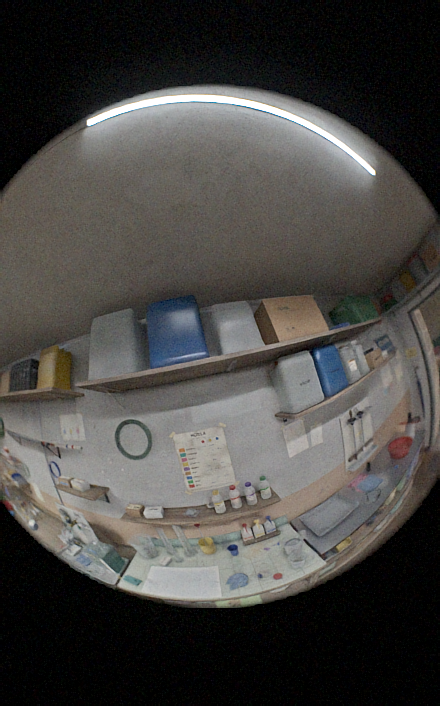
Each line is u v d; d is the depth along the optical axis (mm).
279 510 599
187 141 183
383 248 606
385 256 689
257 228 576
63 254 397
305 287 1104
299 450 765
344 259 793
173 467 723
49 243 309
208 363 655
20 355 811
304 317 767
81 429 741
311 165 238
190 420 834
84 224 340
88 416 785
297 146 170
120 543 371
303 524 446
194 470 722
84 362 918
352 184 246
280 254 748
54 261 396
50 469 518
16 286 333
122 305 855
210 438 799
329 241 646
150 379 705
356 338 1089
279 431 819
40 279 418
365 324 781
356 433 768
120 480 648
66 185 155
